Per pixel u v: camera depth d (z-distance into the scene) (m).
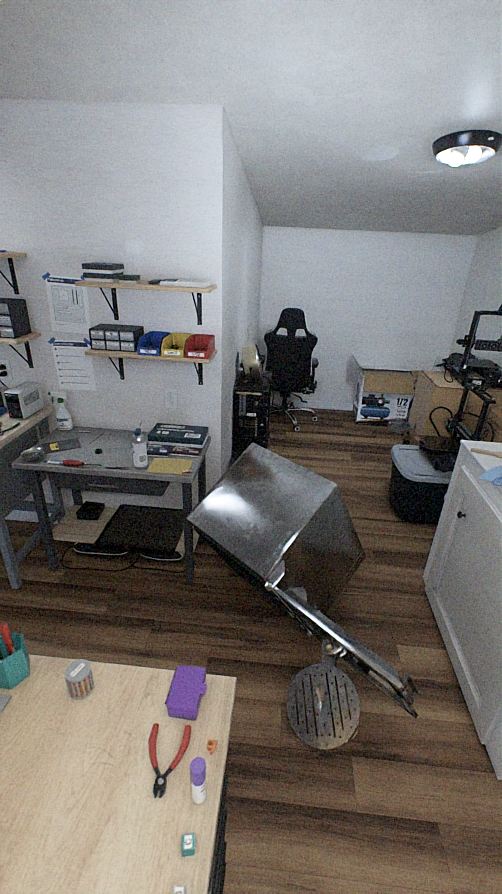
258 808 1.470
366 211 3.430
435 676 1.952
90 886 0.627
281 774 1.567
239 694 1.835
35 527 2.804
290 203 3.316
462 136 1.896
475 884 1.318
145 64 1.510
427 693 1.875
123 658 1.967
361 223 3.882
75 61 1.516
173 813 0.710
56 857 0.654
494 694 1.606
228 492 1.945
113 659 1.960
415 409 3.515
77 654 1.976
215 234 1.993
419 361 4.692
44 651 1.983
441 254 4.212
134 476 2.037
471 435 2.814
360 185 2.760
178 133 1.831
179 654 1.998
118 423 2.479
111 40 1.383
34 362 2.358
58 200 1.989
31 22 1.315
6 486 2.202
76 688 0.862
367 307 4.492
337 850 1.378
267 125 1.948
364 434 4.404
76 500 2.659
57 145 1.892
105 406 2.438
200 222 1.976
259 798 1.497
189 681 0.879
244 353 2.838
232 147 2.077
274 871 1.325
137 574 2.456
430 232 4.095
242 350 2.867
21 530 2.770
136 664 1.943
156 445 2.252
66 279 2.144
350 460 3.862
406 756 1.640
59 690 0.892
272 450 3.979
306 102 1.716
